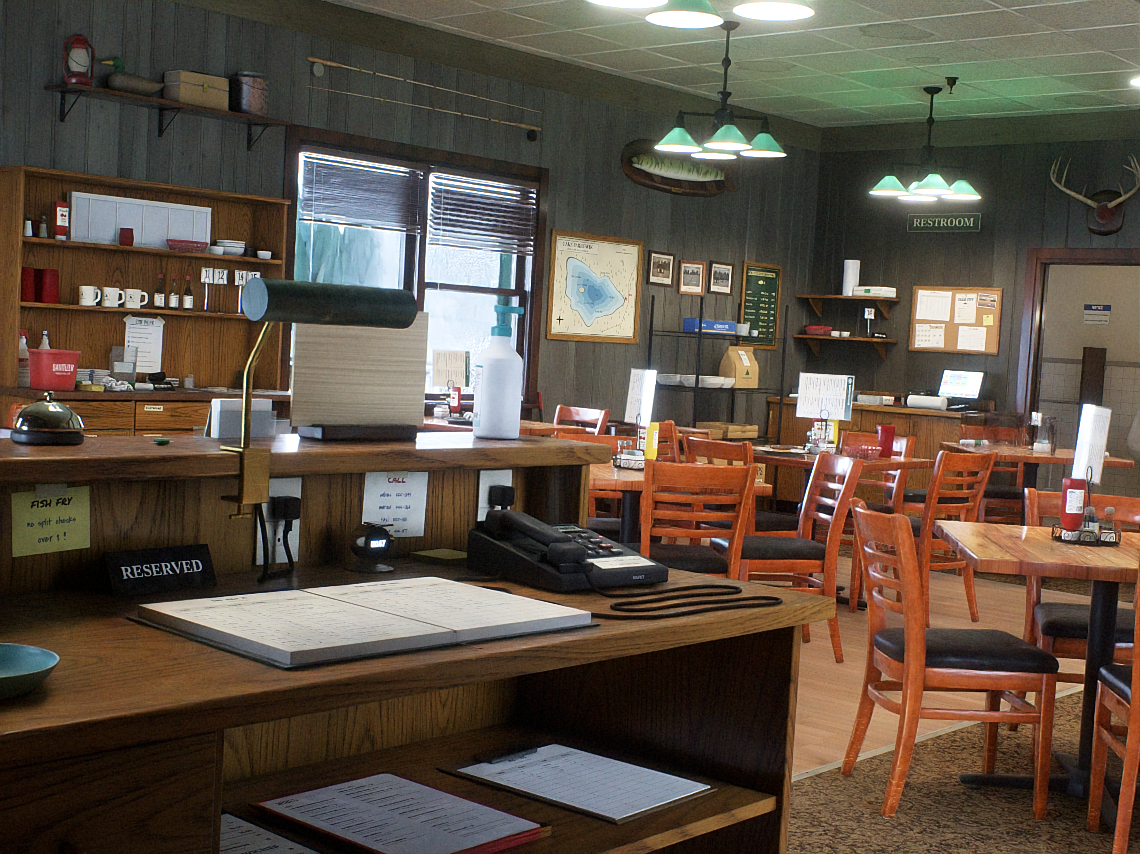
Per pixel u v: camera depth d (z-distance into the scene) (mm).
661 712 2254
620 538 6304
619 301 10670
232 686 1397
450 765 2164
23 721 1239
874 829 4167
